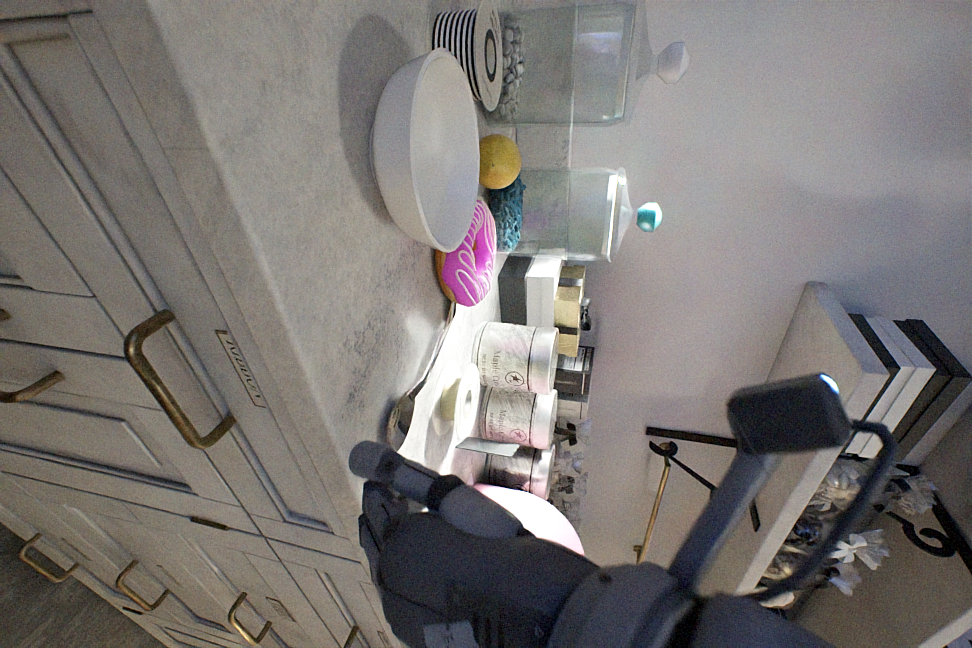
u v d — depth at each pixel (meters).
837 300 0.612
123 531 0.630
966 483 0.700
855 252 0.622
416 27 0.316
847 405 0.522
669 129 0.592
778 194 0.604
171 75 0.158
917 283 0.626
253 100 0.186
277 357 0.239
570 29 0.538
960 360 0.674
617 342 0.815
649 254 0.701
